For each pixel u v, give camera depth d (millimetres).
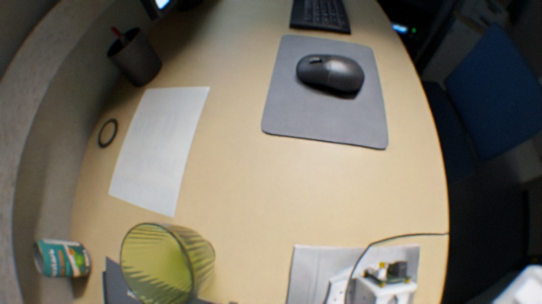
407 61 306
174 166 244
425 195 210
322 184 227
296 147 247
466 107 503
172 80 310
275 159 242
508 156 883
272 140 252
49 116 167
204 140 258
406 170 226
